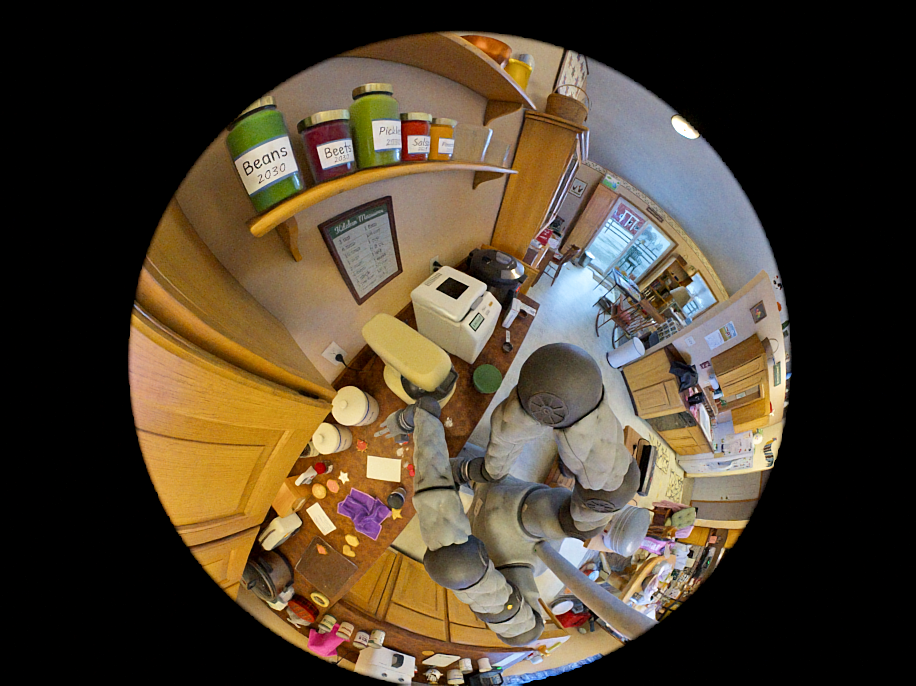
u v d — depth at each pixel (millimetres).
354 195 254
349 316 516
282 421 137
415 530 1055
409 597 422
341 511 451
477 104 177
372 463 572
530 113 256
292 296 287
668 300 2164
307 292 322
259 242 145
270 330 176
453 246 820
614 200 1602
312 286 326
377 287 539
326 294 382
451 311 556
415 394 646
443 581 105
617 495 113
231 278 116
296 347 253
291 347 222
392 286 629
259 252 156
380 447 607
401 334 444
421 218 499
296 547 288
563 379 128
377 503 501
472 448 1299
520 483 441
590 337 2240
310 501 435
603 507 122
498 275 725
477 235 957
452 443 652
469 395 747
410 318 883
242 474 79
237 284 133
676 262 1585
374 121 85
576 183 1977
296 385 161
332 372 575
